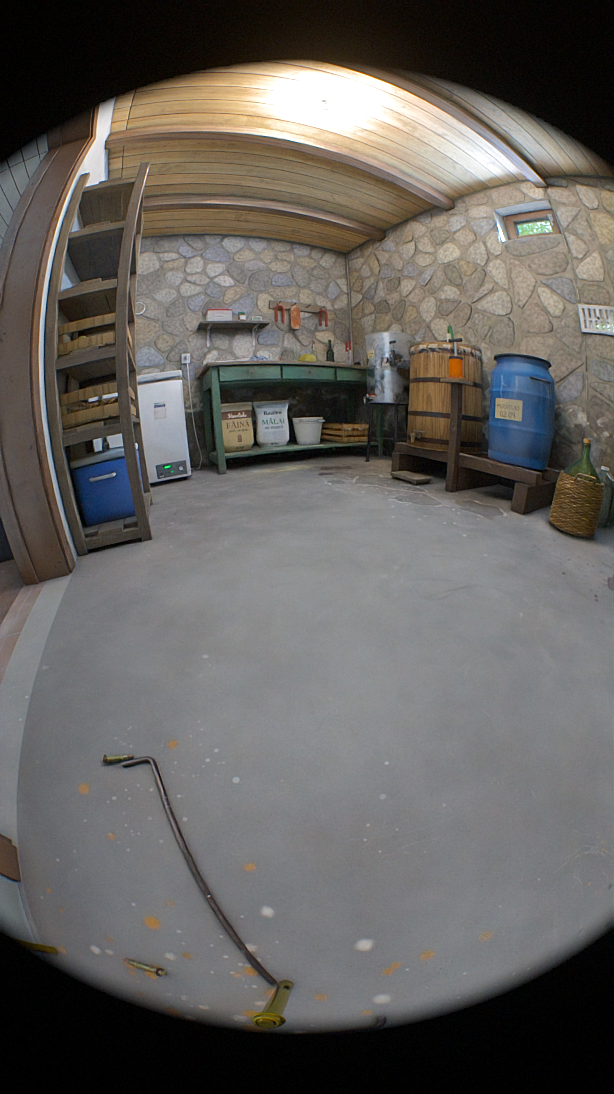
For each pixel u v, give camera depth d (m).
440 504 1.430
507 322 1.354
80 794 0.261
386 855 0.224
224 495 1.693
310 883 0.196
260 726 0.425
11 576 0.862
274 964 0.080
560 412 1.298
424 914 0.133
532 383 1.113
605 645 0.461
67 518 0.942
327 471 2.203
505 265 1.119
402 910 0.146
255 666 0.548
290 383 2.424
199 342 2.259
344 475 2.061
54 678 0.464
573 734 0.308
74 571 0.902
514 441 1.299
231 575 0.867
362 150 0.652
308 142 0.570
